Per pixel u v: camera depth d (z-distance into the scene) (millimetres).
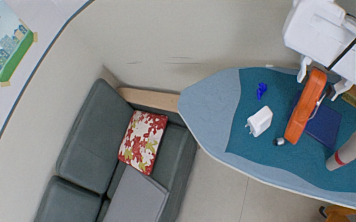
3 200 555
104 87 927
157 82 954
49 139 800
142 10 550
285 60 441
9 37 534
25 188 670
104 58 1007
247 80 457
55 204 684
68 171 753
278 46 420
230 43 504
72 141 778
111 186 1000
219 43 526
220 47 538
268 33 406
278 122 362
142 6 534
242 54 515
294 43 194
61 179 747
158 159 937
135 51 789
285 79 401
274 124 365
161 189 822
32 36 639
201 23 494
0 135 545
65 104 879
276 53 441
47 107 774
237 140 393
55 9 725
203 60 631
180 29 553
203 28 507
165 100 907
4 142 565
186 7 469
